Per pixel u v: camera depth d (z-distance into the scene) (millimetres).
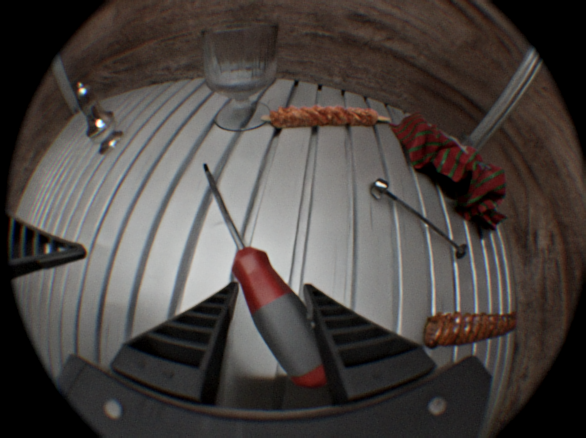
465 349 114
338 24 173
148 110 214
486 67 129
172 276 122
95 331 80
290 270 139
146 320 102
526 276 134
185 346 53
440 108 258
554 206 85
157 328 57
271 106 230
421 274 149
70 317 72
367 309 131
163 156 172
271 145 209
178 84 258
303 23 179
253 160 180
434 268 153
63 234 106
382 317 129
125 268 115
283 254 143
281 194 167
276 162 183
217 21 166
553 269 76
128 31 117
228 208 154
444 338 110
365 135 226
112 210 135
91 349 68
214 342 59
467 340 109
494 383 82
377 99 288
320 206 166
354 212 176
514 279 161
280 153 189
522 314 118
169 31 159
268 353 109
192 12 137
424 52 172
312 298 103
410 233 167
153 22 127
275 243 146
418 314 132
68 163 149
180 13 131
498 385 78
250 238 158
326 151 199
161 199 149
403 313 132
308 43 213
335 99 263
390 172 200
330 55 228
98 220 126
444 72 188
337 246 152
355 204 177
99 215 129
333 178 183
